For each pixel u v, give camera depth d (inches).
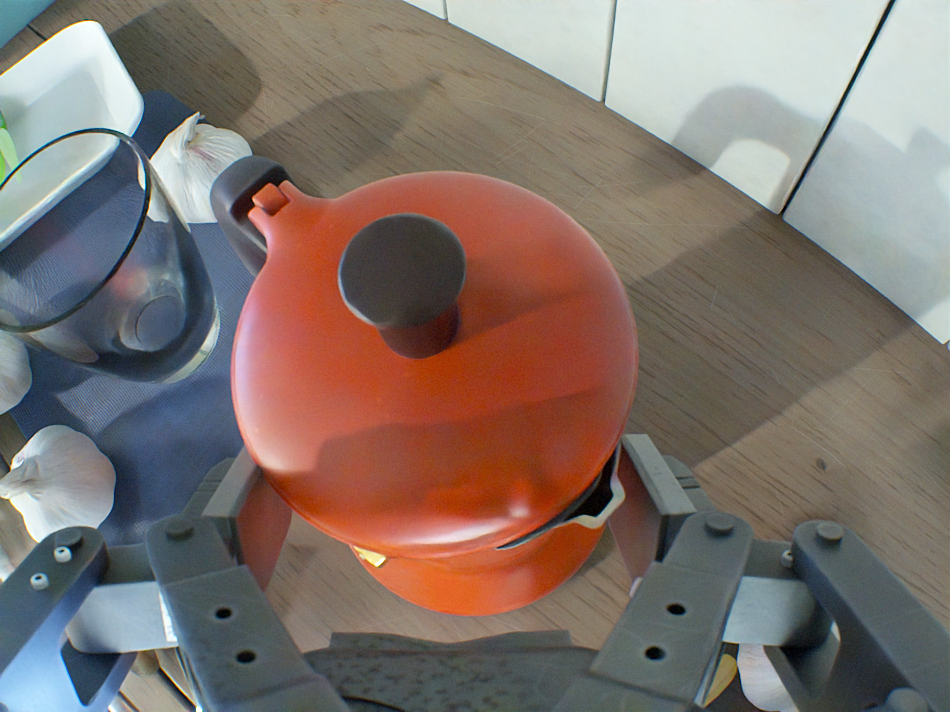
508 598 9.02
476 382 4.71
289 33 14.03
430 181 5.56
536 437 4.65
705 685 3.25
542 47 12.39
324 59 13.59
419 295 4.01
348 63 13.48
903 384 10.09
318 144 12.72
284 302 5.17
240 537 4.32
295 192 5.71
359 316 4.02
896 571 8.99
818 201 10.34
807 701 3.43
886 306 10.63
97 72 13.85
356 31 13.84
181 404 10.88
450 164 12.28
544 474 4.63
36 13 15.67
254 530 4.66
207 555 3.76
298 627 9.52
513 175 12.09
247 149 11.53
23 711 2.65
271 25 14.21
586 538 9.22
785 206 11.50
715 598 3.08
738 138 10.66
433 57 13.34
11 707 2.57
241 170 5.93
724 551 3.81
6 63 15.13
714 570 3.63
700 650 2.72
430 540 4.60
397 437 4.65
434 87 13.02
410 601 9.32
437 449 4.62
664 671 2.61
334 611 9.58
